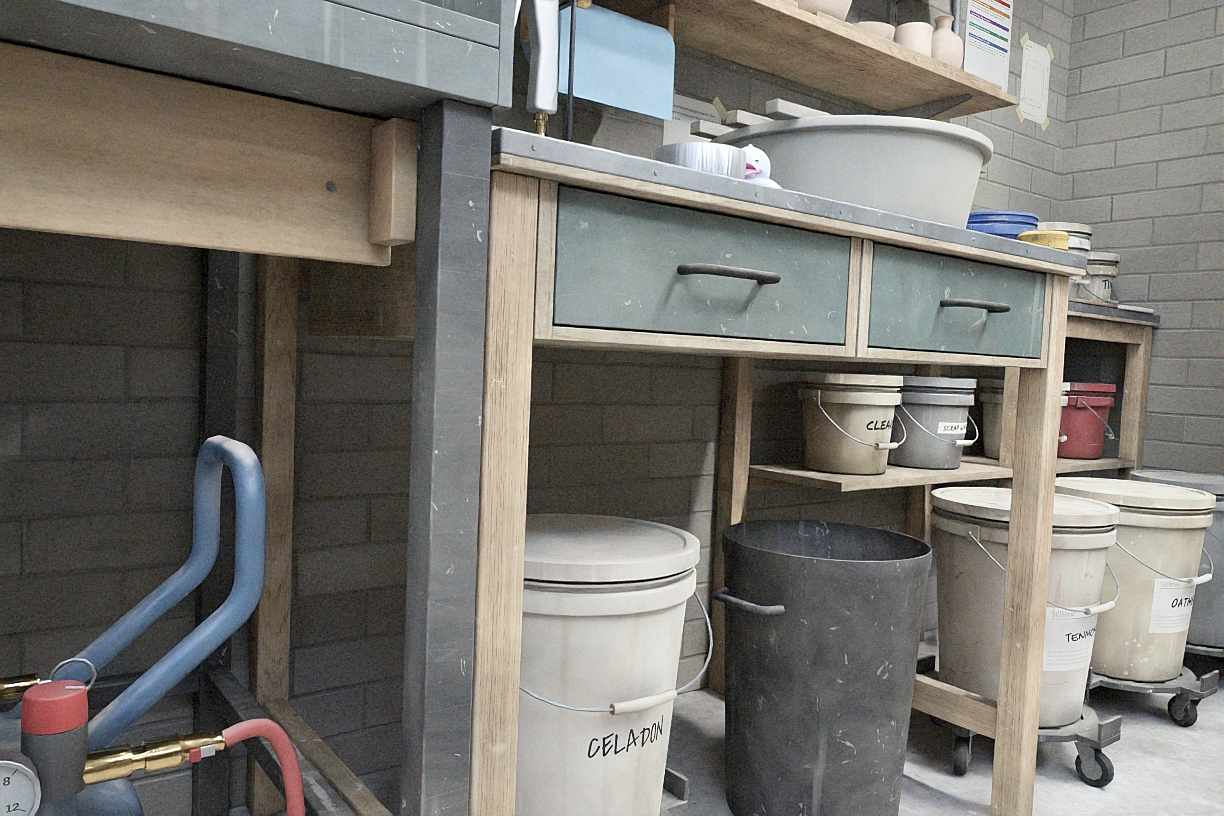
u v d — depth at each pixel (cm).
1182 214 236.2
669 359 175.5
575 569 95.2
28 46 56.7
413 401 67.9
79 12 50.4
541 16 94.4
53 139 57.1
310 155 66.8
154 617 77.3
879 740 125.4
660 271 85.1
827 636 122.5
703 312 88.8
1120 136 248.6
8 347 110.5
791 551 151.2
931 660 177.0
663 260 85.2
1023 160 248.7
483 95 64.7
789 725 125.3
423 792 66.7
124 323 118.0
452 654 67.4
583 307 80.0
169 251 120.7
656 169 81.0
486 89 64.8
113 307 117.1
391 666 144.4
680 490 179.6
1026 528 132.8
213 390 120.5
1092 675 174.3
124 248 117.4
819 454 179.9
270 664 127.8
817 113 121.4
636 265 83.3
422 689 66.6
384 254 70.8
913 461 194.5
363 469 139.2
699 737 162.6
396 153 66.2
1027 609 132.6
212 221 63.1
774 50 171.2
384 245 70.5
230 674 121.3
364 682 141.8
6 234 109.6
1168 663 176.2
